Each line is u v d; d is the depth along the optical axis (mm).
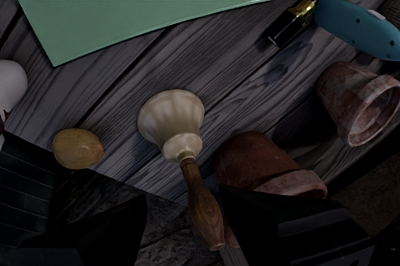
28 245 68
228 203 122
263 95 301
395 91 251
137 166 324
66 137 226
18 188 805
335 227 66
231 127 324
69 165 230
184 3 188
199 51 235
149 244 575
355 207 318
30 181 870
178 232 529
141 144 298
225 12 214
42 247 67
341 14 194
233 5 201
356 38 187
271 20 231
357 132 300
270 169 268
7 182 779
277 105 321
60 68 204
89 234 77
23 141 952
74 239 71
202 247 479
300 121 363
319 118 374
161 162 332
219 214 183
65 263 69
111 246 91
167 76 244
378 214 289
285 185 237
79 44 186
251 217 91
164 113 248
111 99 243
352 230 63
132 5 178
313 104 344
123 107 254
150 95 254
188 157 228
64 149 222
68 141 224
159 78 243
